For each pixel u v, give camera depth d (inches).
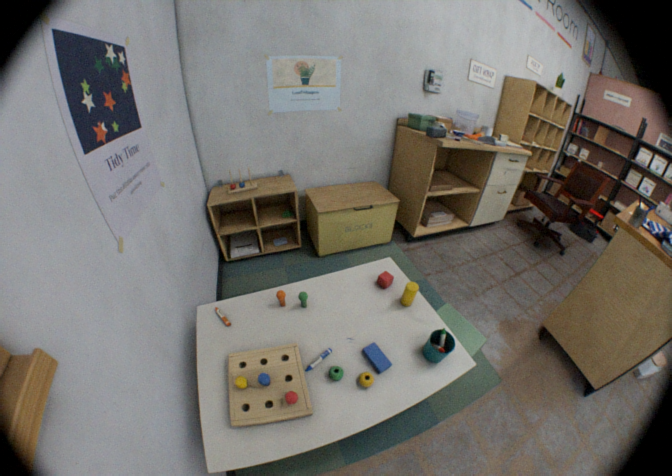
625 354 20.15
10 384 3.41
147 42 20.81
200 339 25.75
